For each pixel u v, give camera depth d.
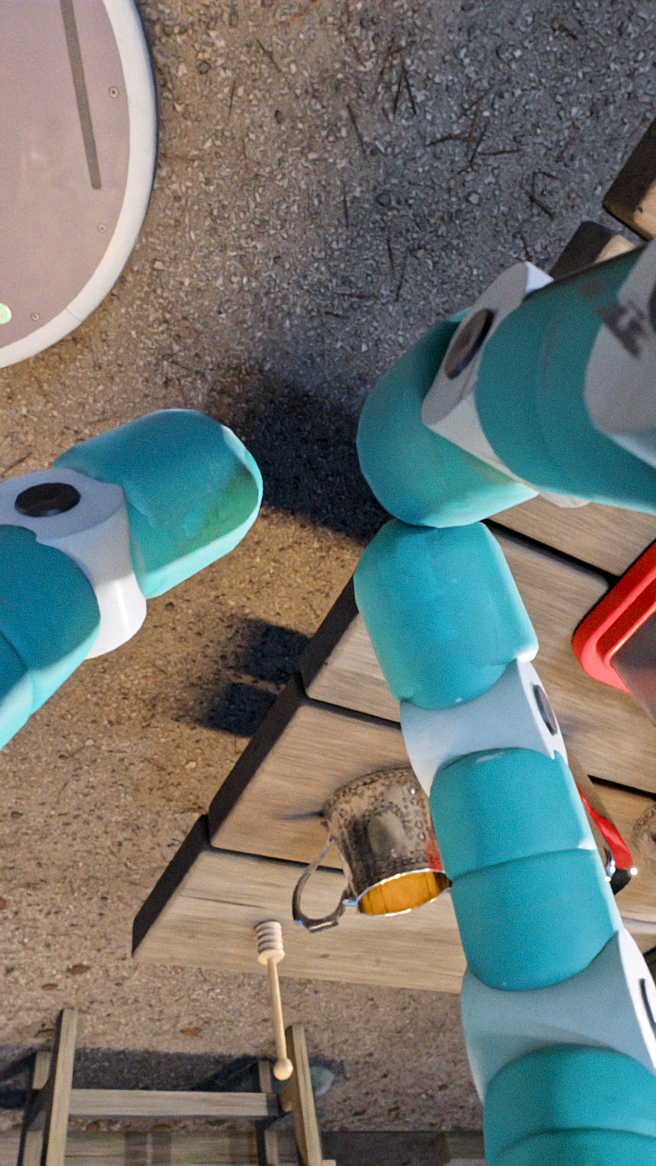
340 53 0.894
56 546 0.063
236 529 0.081
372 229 1.016
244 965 0.635
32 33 0.646
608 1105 0.055
